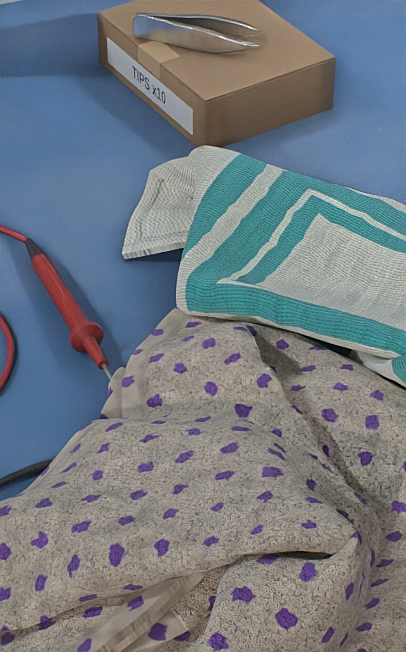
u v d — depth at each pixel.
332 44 0.997
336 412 0.700
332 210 0.815
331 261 0.797
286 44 0.928
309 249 0.800
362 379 0.719
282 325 0.746
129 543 0.591
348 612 0.573
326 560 0.565
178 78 0.899
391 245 0.803
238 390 0.695
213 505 0.597
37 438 0.723
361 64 0.979
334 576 0.560
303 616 0.557
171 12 0.957
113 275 0.816
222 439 0.633
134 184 0.879
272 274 0.785
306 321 0.735
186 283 0.766
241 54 0.919
